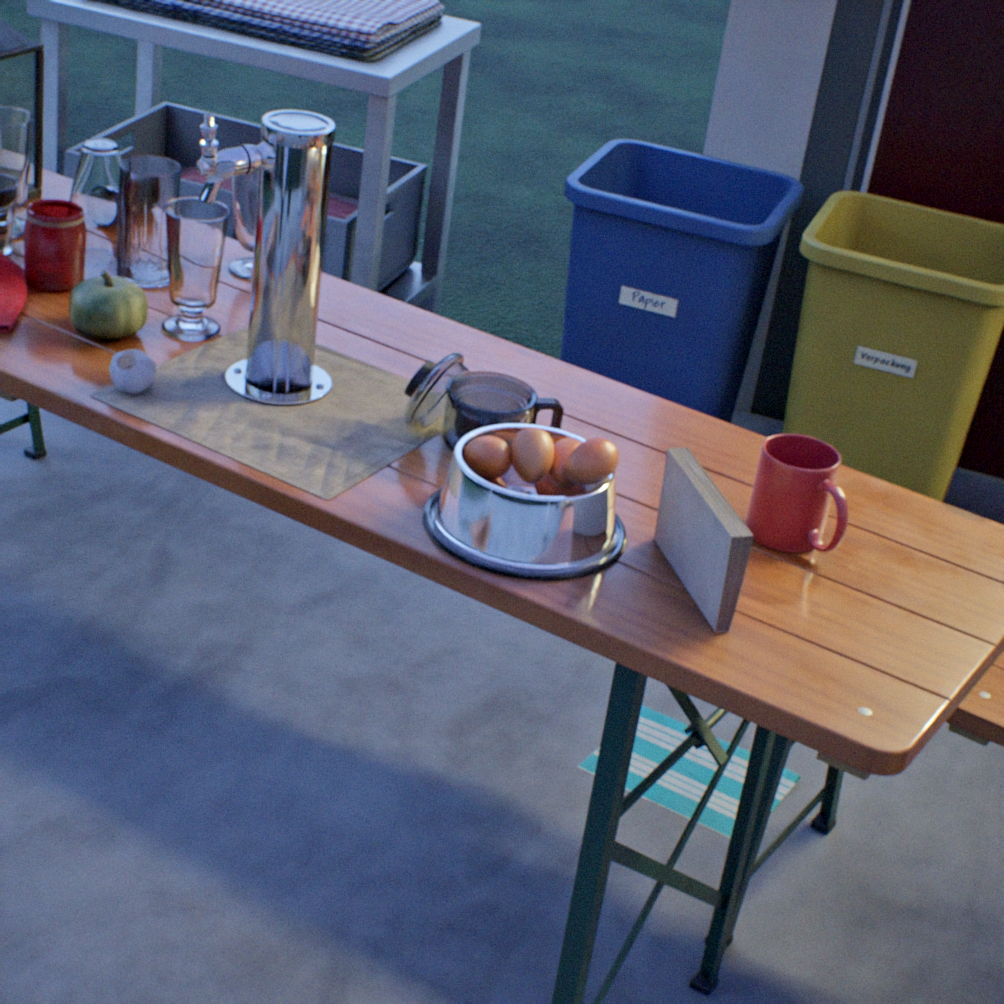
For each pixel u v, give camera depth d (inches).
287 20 140.13
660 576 76.11
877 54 145.81
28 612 123.33
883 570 78.66
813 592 76.44
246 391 85.37
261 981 97.12
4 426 137.09
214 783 110.46
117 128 155.13
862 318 137.79
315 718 117.08
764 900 107.25
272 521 136.97
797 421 143.53
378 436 83.55
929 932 106.55
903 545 80.87
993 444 155.78
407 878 105.28
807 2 146.00
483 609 130.13
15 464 139.69
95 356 87.15
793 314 156.96
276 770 112.19
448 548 75.68
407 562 76.12
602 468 75.26
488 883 105.72
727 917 97.73
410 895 104.10
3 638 120.50
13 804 106.75
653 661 71.33
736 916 102.96
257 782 111.01
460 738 117.06
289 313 83.72
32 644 120.30
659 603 74.32
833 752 68.47
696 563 74.32
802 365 141.42
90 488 137.97
